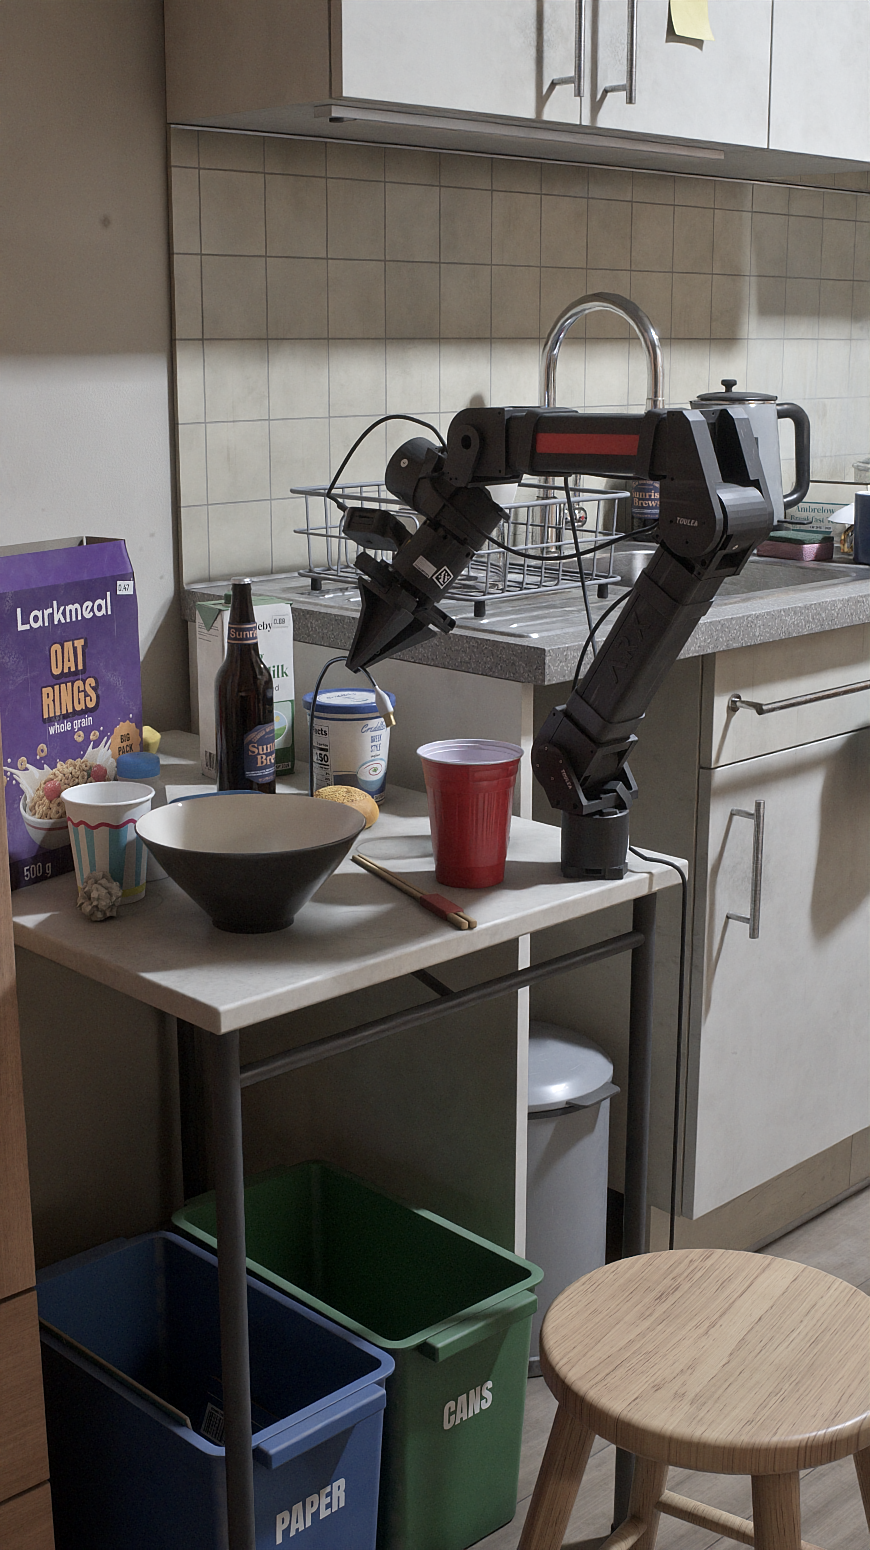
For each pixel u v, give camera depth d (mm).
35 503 2062
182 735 2196
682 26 2217
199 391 2182
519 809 1861
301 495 2322
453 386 2476
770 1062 2277
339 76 1874
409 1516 1761
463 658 1883
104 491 2124
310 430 2313
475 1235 1901
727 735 2090
